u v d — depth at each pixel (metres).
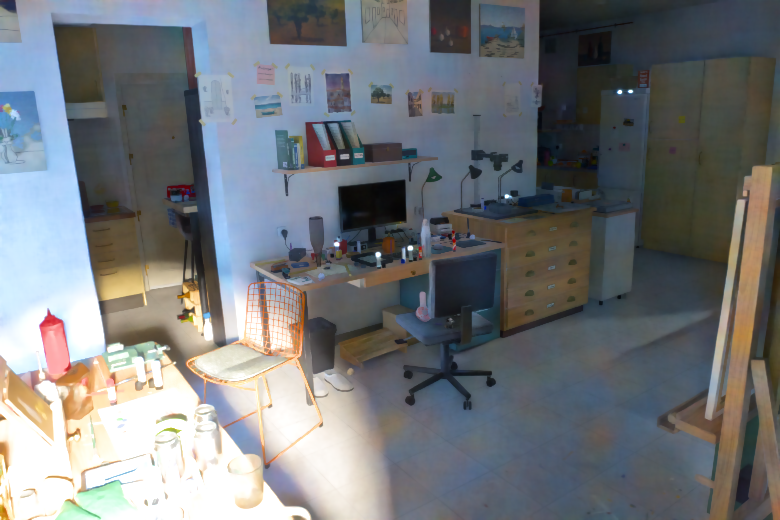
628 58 7.099
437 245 3.880
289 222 3.887
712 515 1.535
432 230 4.451
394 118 4.210
